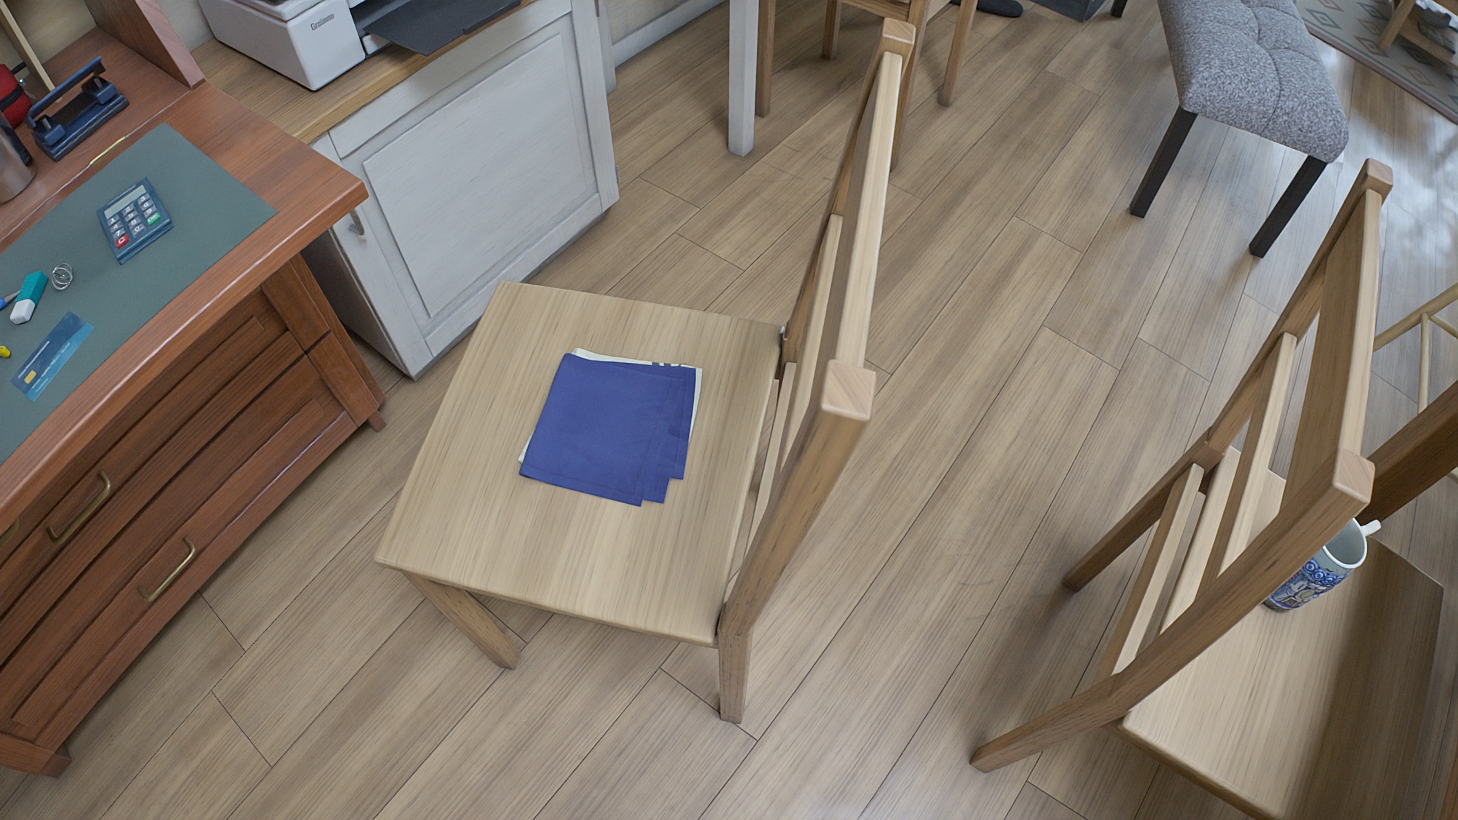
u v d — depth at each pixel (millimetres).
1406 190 1910
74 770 1006
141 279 570
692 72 1967
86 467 829
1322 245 594
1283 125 1365
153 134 683
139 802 996
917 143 1829
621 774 1083
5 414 496
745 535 1287
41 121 639
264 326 996
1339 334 462
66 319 548
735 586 653
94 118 689
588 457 821
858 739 1116
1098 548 1118
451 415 855
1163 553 804
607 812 1053
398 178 1084
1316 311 625
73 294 563
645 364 883
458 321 1387
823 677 1166
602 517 795
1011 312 1551
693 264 1595
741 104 1648
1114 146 1873
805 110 1884
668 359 899
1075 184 1778
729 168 1757
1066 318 1549
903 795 1073
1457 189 1955
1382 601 748
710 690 1152
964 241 1653
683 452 833
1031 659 1181
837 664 1177
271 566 1227
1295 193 1496
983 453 1376
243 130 677
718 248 1620
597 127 1408
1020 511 1317
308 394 1139
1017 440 1392
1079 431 1405
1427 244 1780
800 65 1996
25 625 817
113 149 675
